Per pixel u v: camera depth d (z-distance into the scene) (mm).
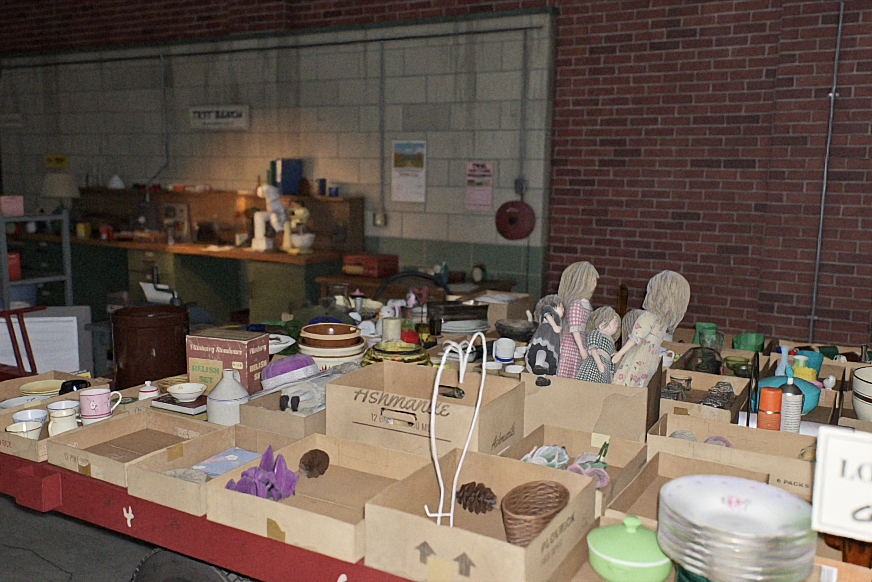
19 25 8194
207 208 6783
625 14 5169
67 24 7843
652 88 5141
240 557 1668
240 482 1672
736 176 4955
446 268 5400
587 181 5429
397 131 6014
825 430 1046
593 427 2077
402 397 1901
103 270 7375
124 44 7311
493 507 1691
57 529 3361
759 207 4911
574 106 5411
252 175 6776
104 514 1876
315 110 6367
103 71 7523
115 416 2185
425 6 5878
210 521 1700
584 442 2053
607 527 1466
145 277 6519
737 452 1884
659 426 2094
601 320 2364
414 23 5804
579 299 2364
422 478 1661
